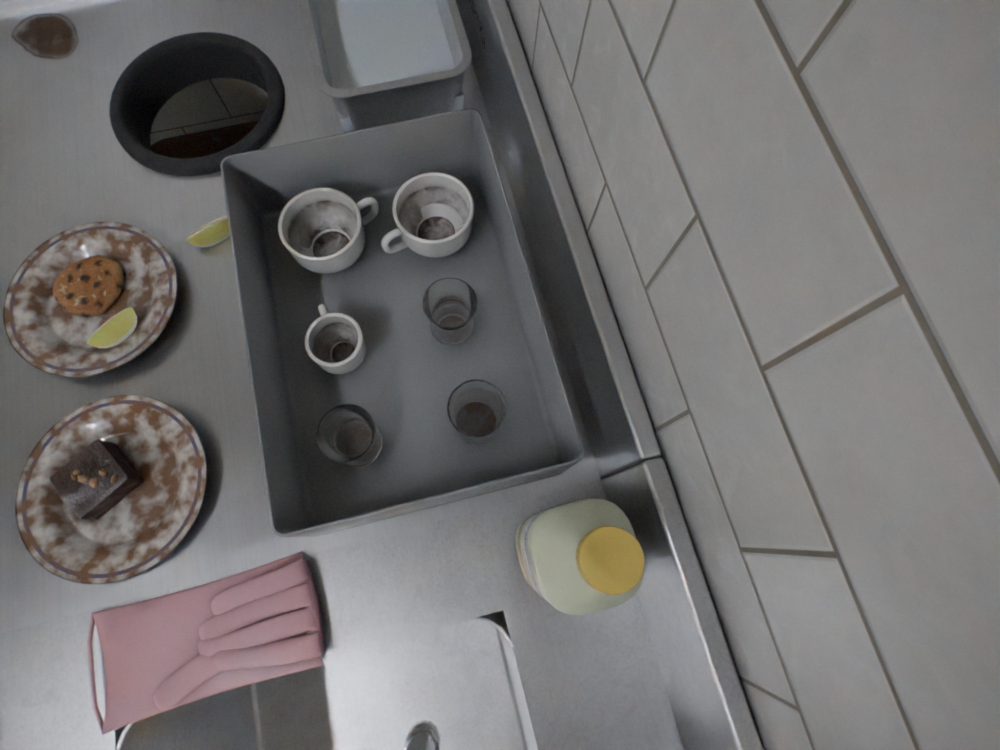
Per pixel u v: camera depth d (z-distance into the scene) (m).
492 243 0.665
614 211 0.434
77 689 0.528
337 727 0.785
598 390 0.519
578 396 0.600
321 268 0.606
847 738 0.291
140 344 0.608
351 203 0.606
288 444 0.564
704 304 0.331
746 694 0.403
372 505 0.577
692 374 0.368
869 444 0.227
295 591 0.536
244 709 0.763
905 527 0.218
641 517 0.481
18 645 0.539
